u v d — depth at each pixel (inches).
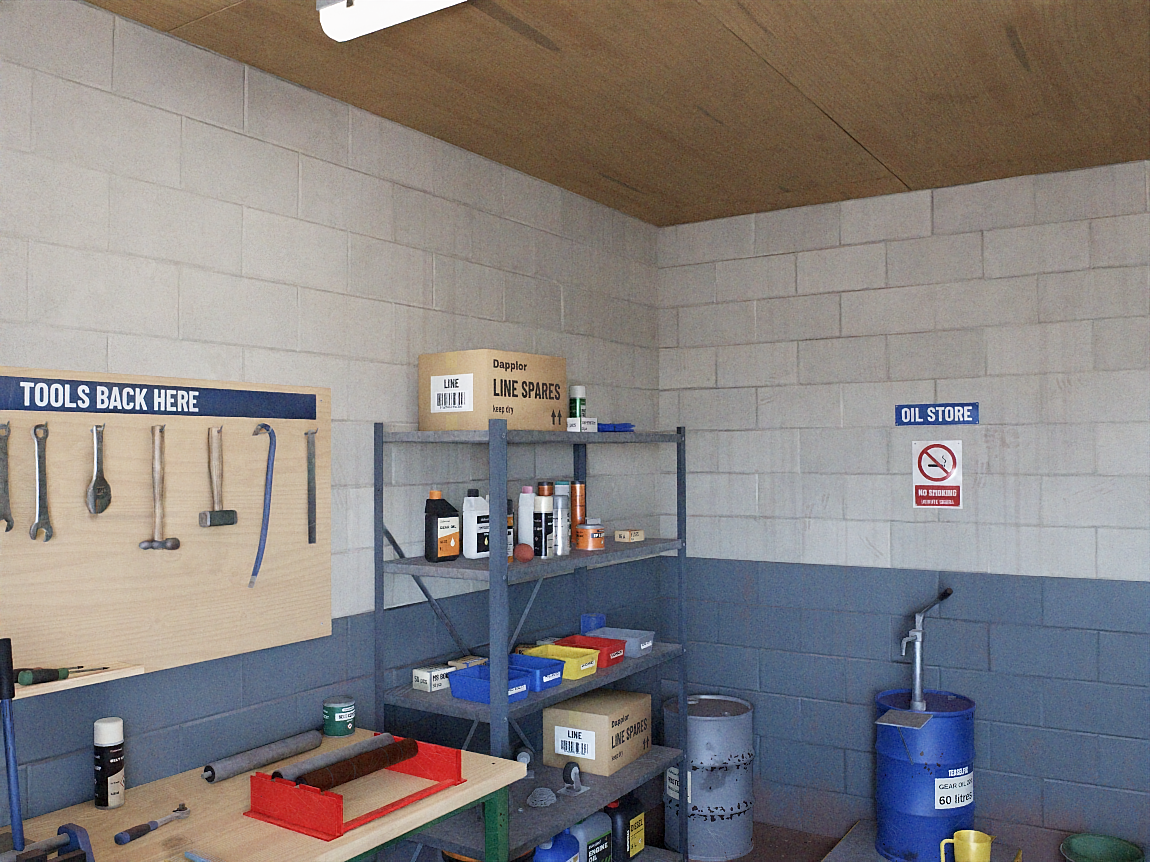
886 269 164.25
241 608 103.92
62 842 69.80
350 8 88.66
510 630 146.01
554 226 157.99
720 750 158.74
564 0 92.70
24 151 86.39
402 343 127.60
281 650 109.82
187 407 98.80
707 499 181.40
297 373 112.65
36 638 85.20
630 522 176.86
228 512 100.22
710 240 181.99
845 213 168.10
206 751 101.13
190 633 98.55
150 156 97.02
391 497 125.34
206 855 77.47
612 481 172.03
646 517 181.82
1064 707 147.80
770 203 170.29
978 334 155.87
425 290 131.54
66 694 88.62
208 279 102.67
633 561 177.67
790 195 164.92
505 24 97.92
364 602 120.87
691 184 157.99
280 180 110.97
